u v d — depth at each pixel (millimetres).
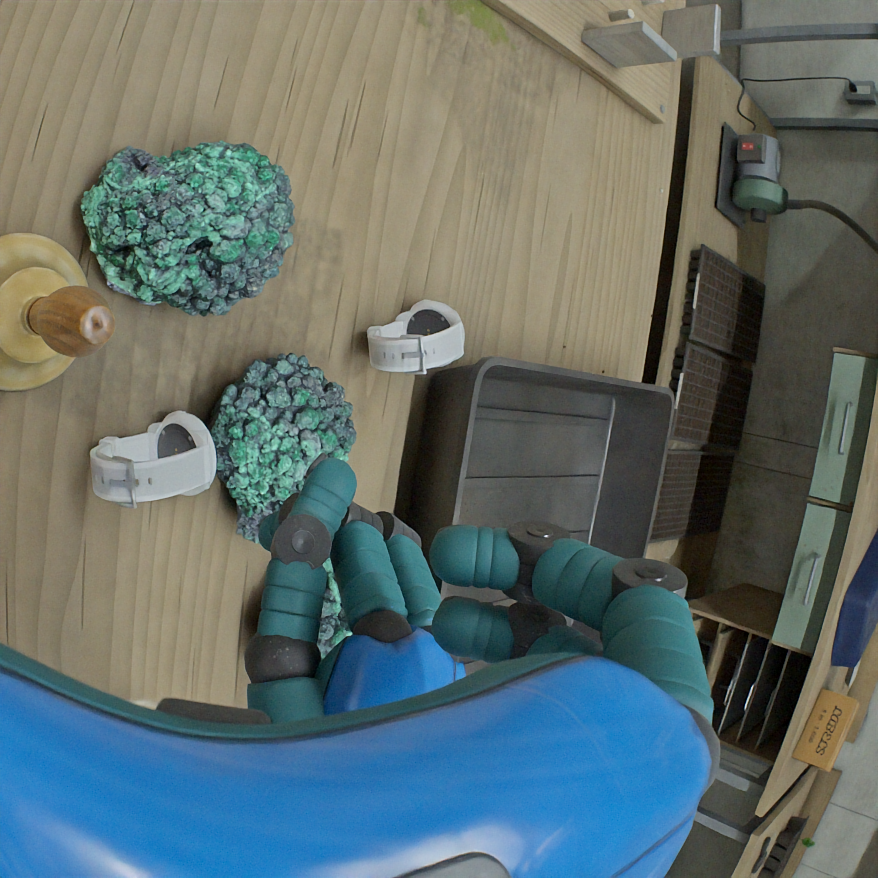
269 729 70
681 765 81
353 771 64
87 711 55
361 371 485
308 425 390
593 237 635
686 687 100
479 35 498
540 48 545
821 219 2234
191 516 417
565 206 600
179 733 62
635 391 646
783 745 1524
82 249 341
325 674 189
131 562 393
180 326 391
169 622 416
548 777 68
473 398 474
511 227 559
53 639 364
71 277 326
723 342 2089
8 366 304
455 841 60
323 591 203
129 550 391
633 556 686
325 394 408
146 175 320
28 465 342
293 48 399
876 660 1959
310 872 53
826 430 1569
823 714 1544
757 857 1709
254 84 388
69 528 363
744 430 2445
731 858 2244
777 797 1596
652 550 2096
